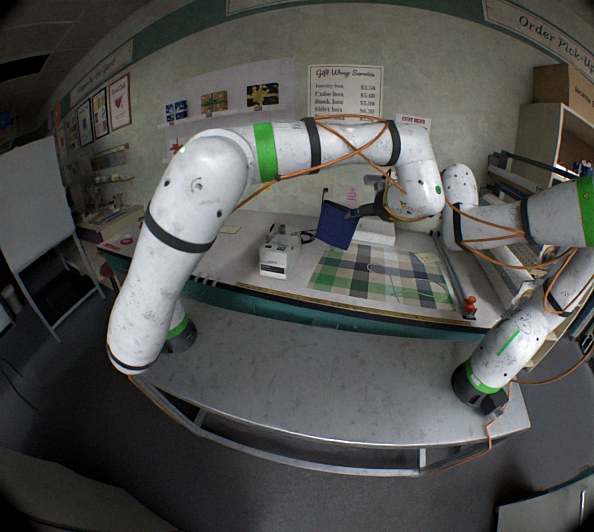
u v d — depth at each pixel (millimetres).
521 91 664
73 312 1677
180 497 629
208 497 672
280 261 866
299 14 818
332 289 849
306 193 1417
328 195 1340
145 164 1643
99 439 755
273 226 1163
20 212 845
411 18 681
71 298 1542
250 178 341
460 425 374
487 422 357
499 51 591
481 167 1002
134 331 293
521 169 818
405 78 899
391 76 916
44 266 2382
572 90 325
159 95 1272
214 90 1178
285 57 994
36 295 1480
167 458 821
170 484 682
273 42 950
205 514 575
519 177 648
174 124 1283
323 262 1008
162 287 277
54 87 1290
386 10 693
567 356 1113
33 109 1398
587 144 555
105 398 1035
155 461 780
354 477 825
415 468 813
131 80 1227
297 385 521
